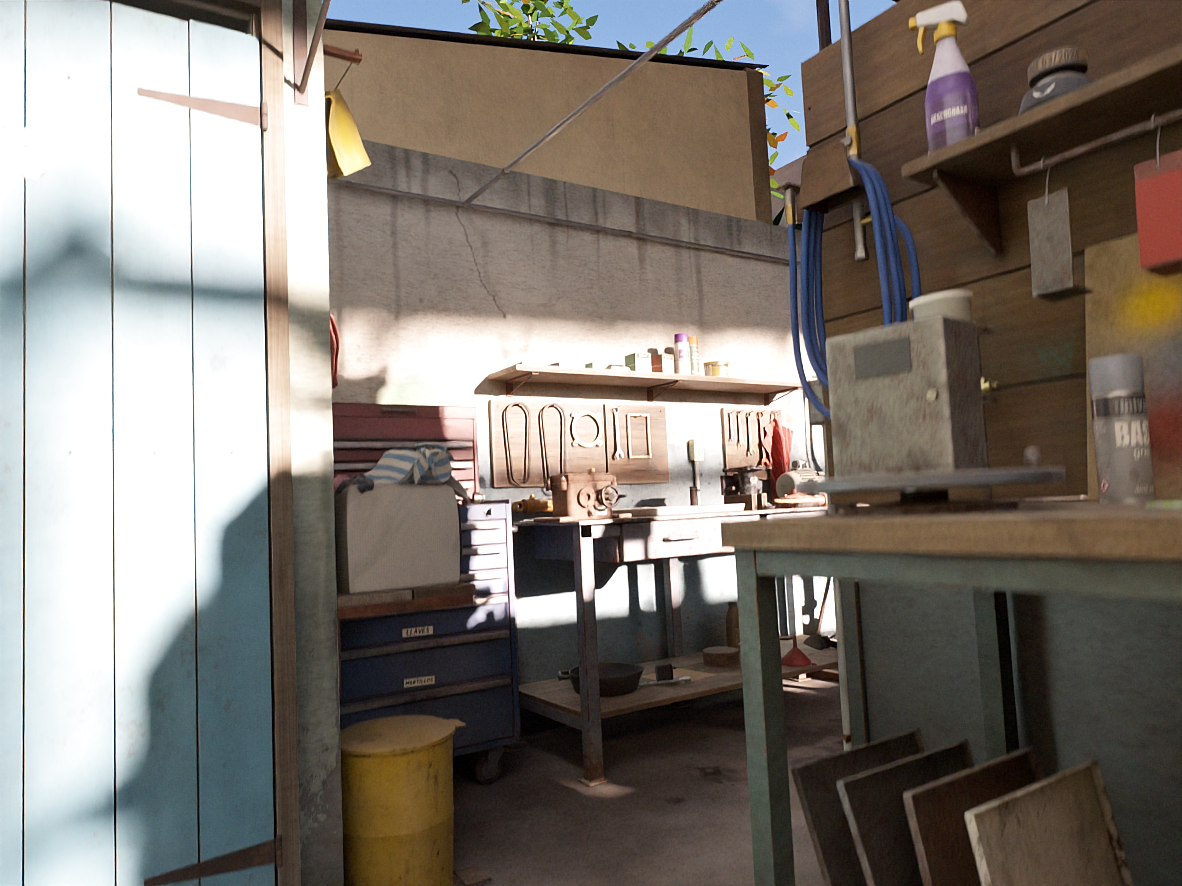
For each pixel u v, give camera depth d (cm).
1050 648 141.9
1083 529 73.9
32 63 144.0
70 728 138.7
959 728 156.2
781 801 110.7
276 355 162.3
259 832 153.2
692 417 389.1
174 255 153.8
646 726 331.9
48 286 142.4
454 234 328.9
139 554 146.4
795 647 334.2
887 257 154.7
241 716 153.3
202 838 148.0
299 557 165.3
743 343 411.6
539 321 347.2
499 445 329.4
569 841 221.6
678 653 361.1
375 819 174.1
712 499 391.5
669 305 387.3
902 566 92.2
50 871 135.5
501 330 336.9
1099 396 112.0
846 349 112.1
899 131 164.0
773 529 106.1
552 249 354.0
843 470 112.2
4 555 135.8
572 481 286.3
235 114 161.8
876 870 104.8
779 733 111.5
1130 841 131.3
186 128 156.9
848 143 165.9
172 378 151.8
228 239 159.3
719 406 399.1
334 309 299.7
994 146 128.9
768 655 111.7
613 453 359.6
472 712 264.5
